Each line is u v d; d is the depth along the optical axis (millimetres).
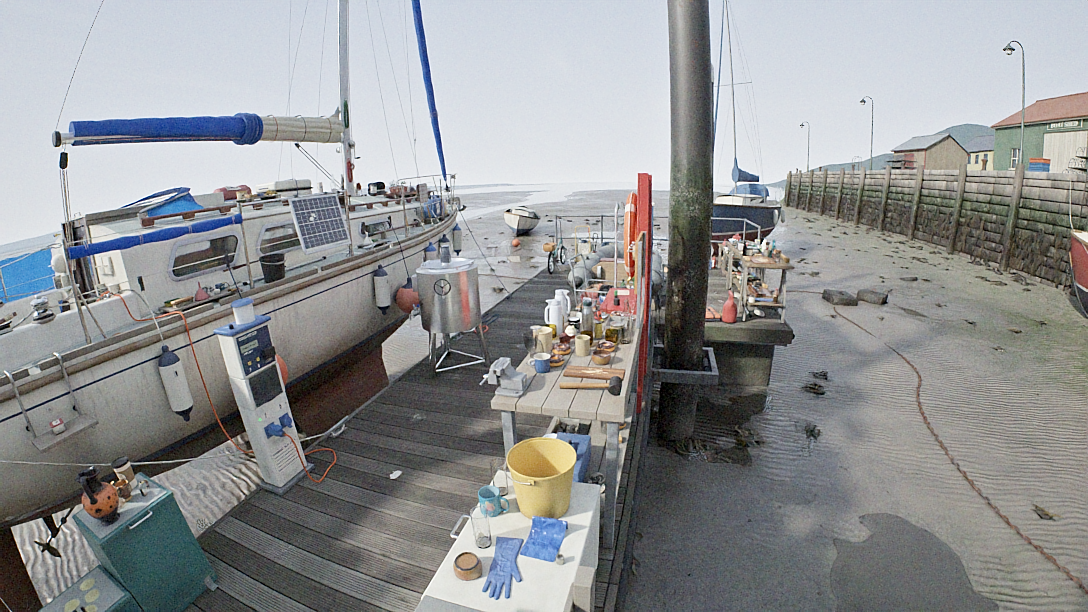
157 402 2030
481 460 2824
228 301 2470
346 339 3869
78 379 1539
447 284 3814
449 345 4576
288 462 2450
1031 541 2258
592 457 2428
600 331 2630
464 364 4222
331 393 4421
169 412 2133
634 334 2437
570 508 1664
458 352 4528
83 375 1566
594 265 6237
